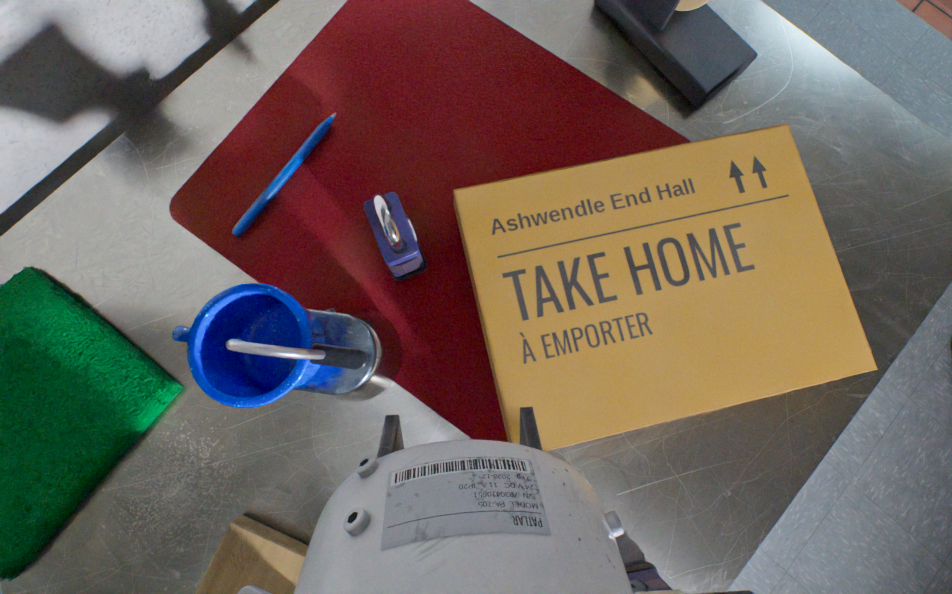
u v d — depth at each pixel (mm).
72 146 400
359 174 399
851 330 351
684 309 349
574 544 88
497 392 359
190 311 378
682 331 346
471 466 100
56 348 358
